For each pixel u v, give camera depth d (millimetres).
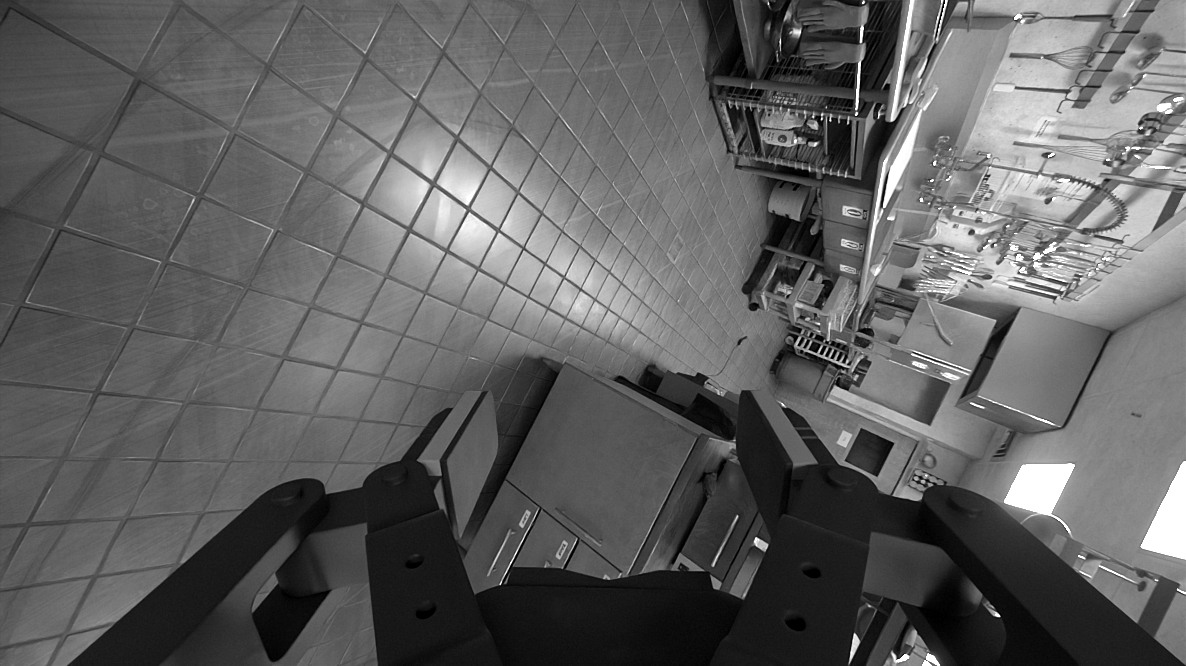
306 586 88
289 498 85
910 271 4825
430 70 1288
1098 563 2158
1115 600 2473
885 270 4647
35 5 753
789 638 53
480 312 1801
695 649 58
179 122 937
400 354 1584
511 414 2228
